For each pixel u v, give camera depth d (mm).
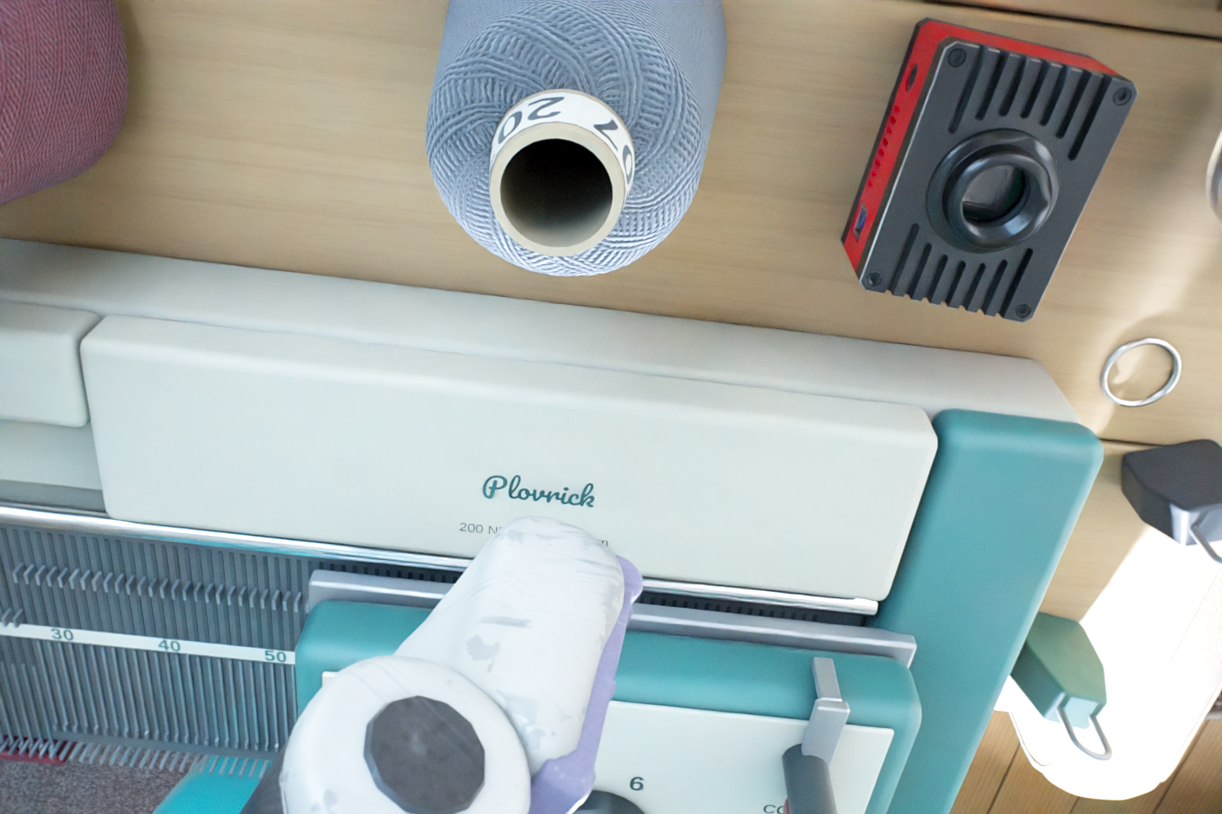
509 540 80
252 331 364
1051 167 343
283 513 379
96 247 411
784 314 419
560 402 353
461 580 82
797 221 399
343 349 361
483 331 385
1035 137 338
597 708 73
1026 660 468
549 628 75
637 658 384
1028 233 346
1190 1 355
